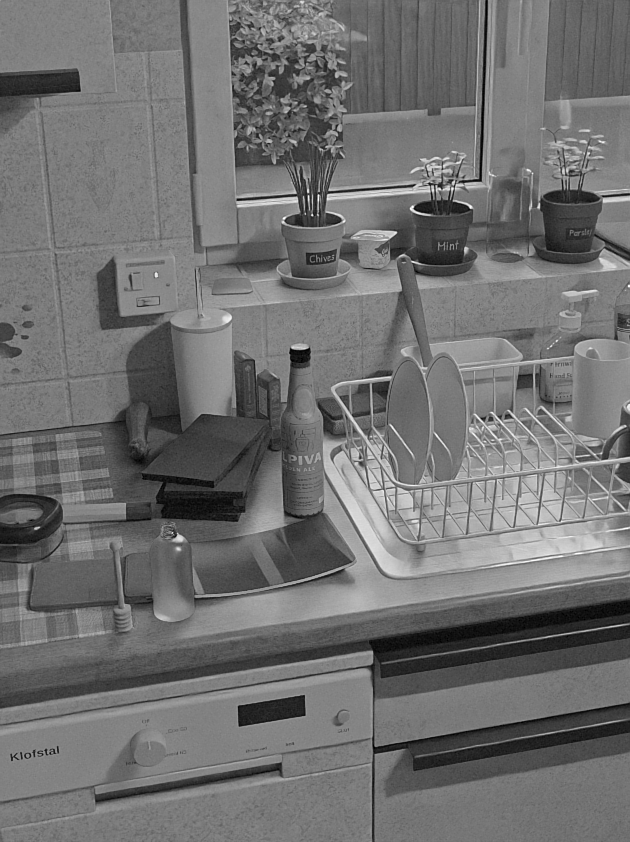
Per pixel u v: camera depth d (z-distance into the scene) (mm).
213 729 1517
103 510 1693
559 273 2083
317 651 1536
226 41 1991
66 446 1914
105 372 1956
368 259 2107
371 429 1768
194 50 1985
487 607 1532
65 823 1524
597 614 1611
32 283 1877
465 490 1781
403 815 1660
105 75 1494
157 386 1985
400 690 1581
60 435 1949
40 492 1782
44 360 1926
